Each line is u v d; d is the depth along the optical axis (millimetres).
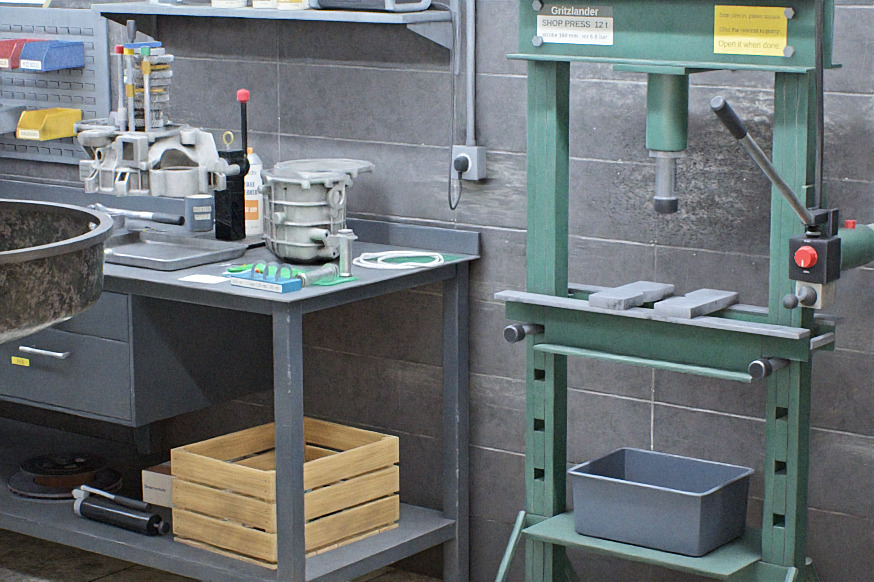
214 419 5896
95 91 5971
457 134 5218
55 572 5539
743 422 4839
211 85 5706
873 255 4347
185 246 5332
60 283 2163
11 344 5273
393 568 5564
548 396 4749
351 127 5425
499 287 5211
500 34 5091
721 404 4868
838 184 4598
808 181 4278
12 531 5908
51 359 5189
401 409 5468
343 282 4833
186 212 5616
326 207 5045
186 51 5744
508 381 5239
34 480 5629
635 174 4916
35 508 5442
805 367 4362
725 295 4532
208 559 5008
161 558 5058
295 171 5236
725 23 4314
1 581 5466
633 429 5030
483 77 5142
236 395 5331
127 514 5221
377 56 5336
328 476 5040
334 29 5410
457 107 5205
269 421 5766
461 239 5231
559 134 4640
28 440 6144
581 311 4616
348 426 5335
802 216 4135
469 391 5320
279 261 5137
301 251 5039
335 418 5615
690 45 4373
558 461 4788
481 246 5226
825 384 4693
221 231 5401
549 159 4647
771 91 4664
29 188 6188
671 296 4656
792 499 4401
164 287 4908
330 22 5414
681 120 4443
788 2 4220
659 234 4901
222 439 5235
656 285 4655
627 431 5042
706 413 4897
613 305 4507
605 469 4751
